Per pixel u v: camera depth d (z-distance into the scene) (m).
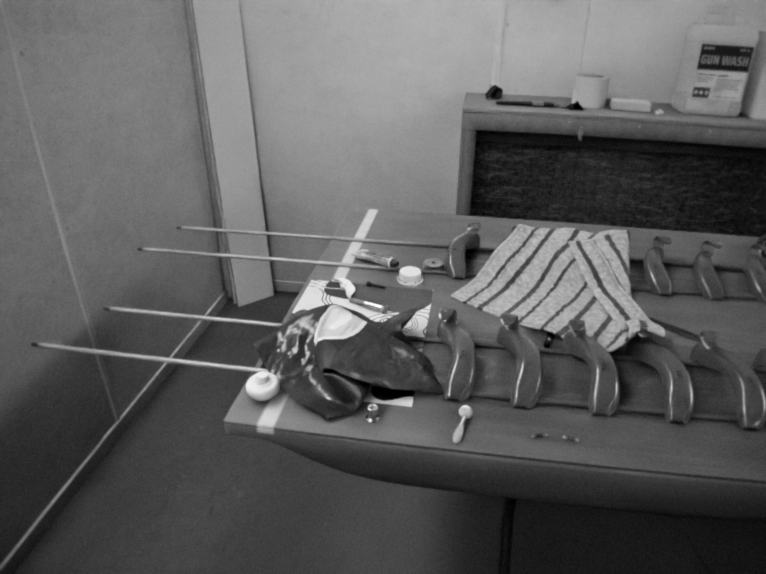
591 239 1.135
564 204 1.964
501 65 2.004
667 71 1.923
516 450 0.709
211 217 2.315
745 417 0.736
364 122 2.182
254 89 2.185
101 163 1.586
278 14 2.036
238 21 2.047
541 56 1.968
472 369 0.802
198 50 2.007
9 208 1.268
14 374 1.323
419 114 2.135
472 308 1.012
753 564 1.378
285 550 1.426
